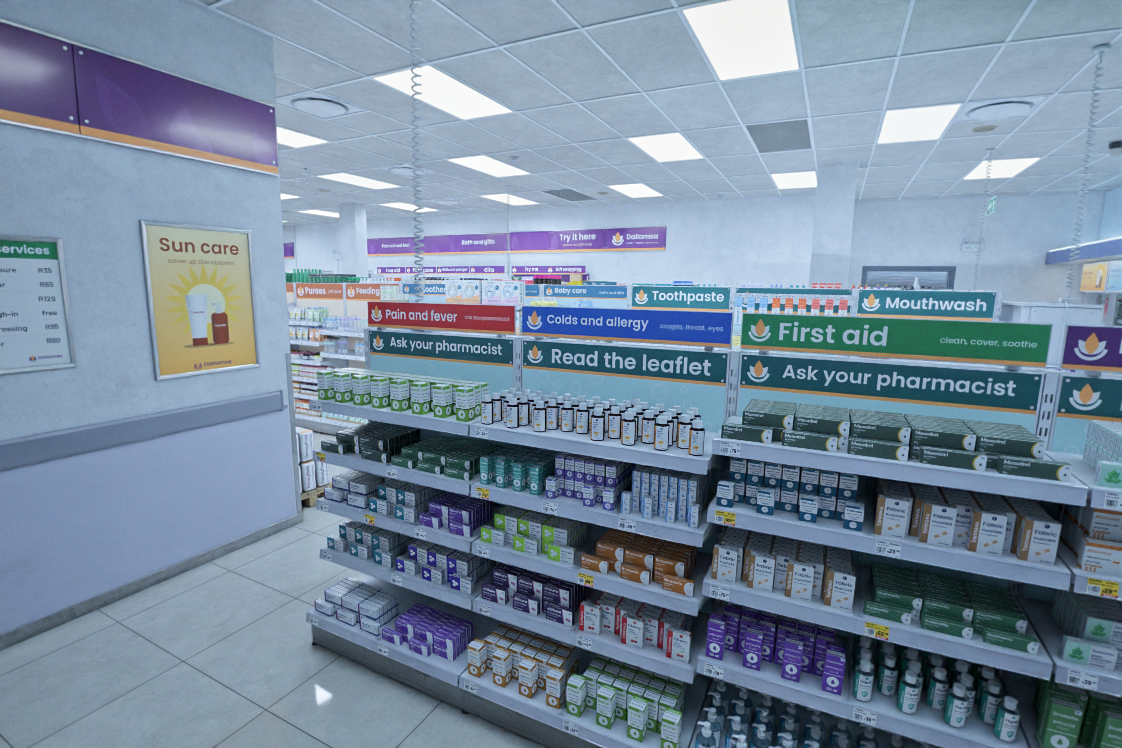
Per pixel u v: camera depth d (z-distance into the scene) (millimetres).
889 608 1499
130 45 2699
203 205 3109
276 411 3642
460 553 2299
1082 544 1291
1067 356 1489
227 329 3299
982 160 6163
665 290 4660
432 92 4374
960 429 1439
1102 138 5141
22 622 2500
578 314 2161
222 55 3118
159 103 2832
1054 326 3150
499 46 3512
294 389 6507
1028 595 1605
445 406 2127
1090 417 1482
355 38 3424
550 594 2053
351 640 2375
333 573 3215
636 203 9953
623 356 2097
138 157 2787
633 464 2046
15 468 2442
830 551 1677
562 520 2064
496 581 2164
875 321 1697
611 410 1869
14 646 2462
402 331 2600
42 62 2379
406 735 2047
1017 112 4404
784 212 8854
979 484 1330
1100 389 1463
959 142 5491
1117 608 1349
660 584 1831
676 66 3807
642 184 8142
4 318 2362
